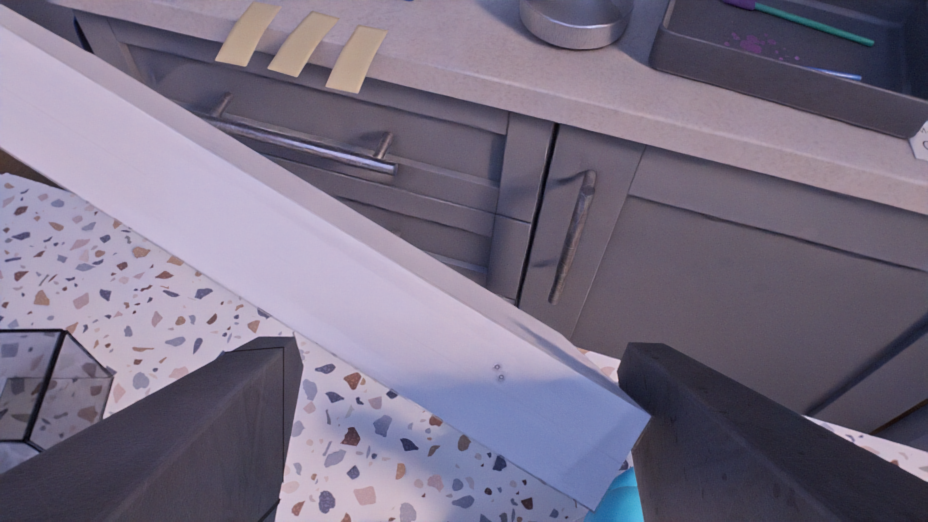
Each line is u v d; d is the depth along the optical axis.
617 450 0.093
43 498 0.051
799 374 0.694
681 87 0.465
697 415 0.081
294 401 0.110
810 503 0.055
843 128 0.450
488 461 0.444
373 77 0.490
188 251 0.096
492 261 0.676
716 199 0.513
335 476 0.432
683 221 0.556
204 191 0.096
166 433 0.065
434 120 0.545
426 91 0.510
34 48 0.098
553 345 0.127
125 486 0.053
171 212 0.096
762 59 0.435
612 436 0.093
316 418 0.455
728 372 0.733
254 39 0.471
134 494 0.053
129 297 0.503
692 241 0.573
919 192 0.429
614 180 0.529
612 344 0.757
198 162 0.096
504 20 0.500
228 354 0.097
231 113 0.615
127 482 0.054
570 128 0.498
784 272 0.570
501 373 0.094
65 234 0.534
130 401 0.454
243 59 0.463
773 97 0.455
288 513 0.417
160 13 0.499
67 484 0.053
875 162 0.431
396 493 0.428
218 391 0.079
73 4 0.519
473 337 0.094
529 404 0.093
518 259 0.659
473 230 0.642
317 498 0.423
